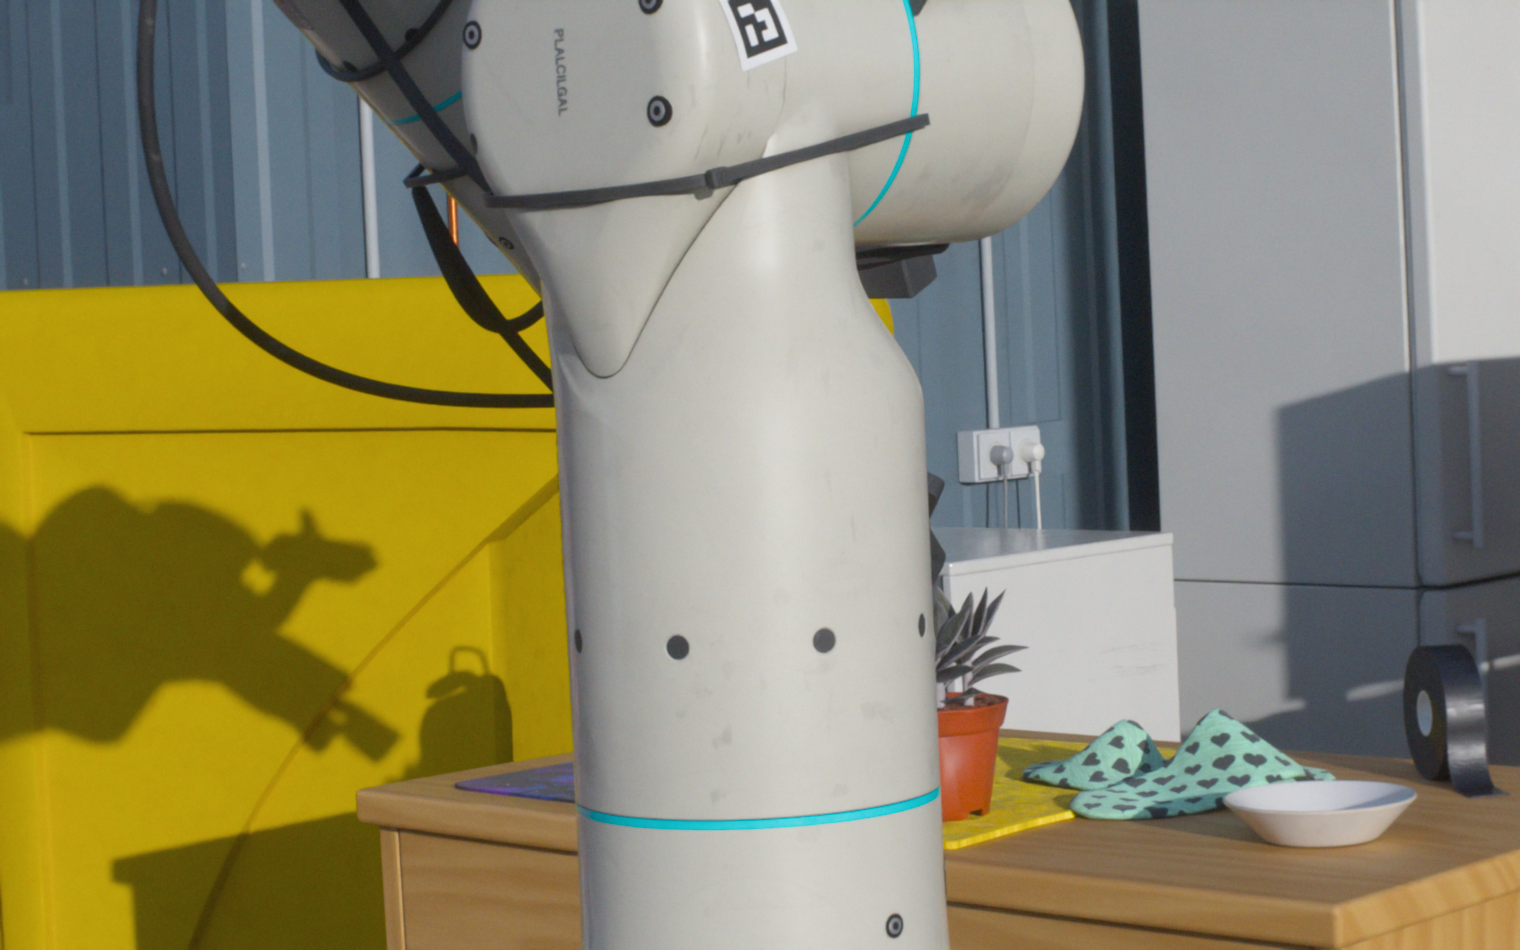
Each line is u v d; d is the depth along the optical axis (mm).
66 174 5179
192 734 2955
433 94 1436
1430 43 5793
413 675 2893
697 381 1034
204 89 4892
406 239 5102
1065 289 6252
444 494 2850
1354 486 5953
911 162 1082
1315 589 6031
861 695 1050
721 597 1038
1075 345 6275
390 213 5079
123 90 5039
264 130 4896
